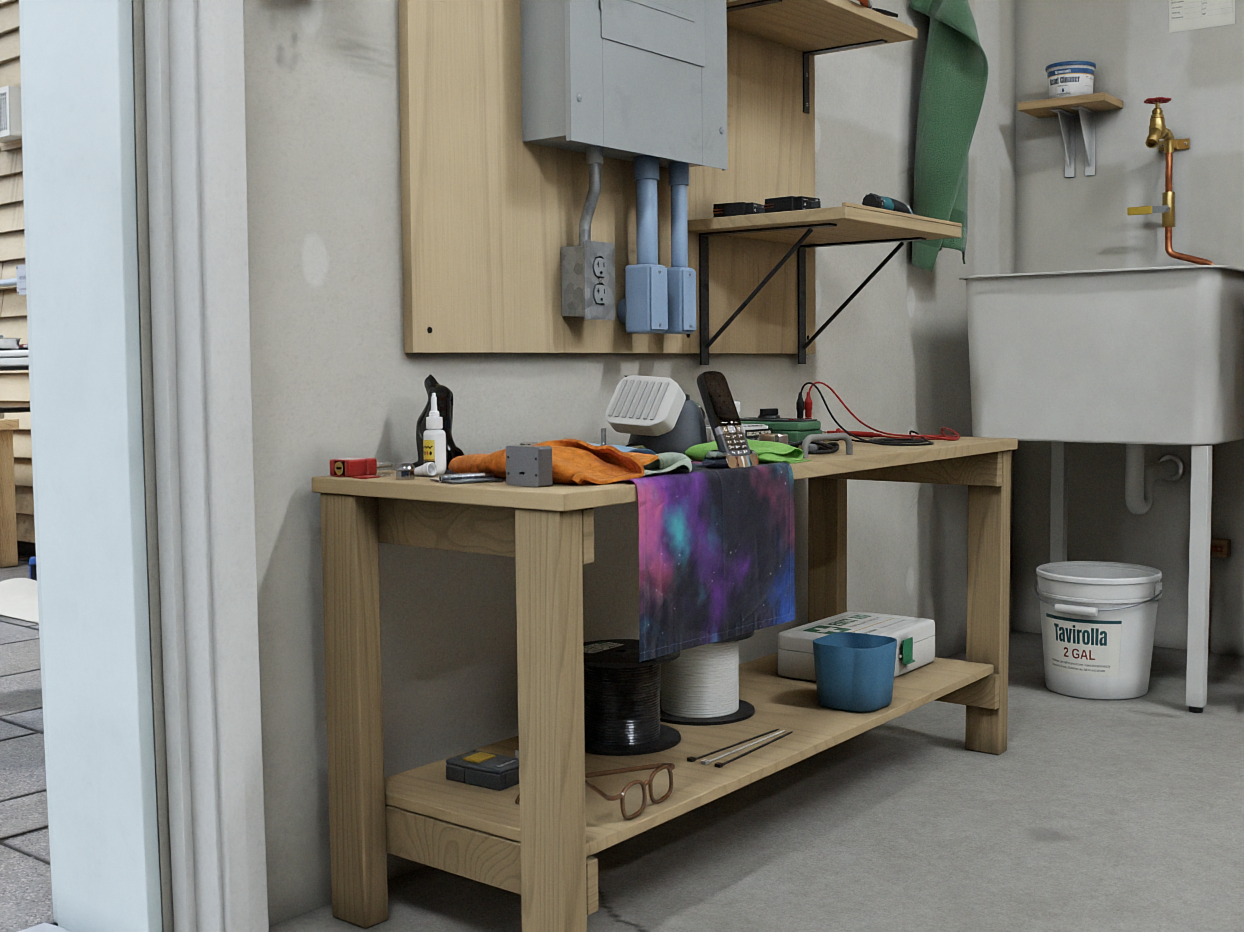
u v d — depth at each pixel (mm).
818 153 2629
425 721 1855
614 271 2034
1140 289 2617
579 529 1444
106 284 1496
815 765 2319
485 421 1929
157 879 1531
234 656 1498
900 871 1826
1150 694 2778
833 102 2668
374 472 1664
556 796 1443
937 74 2868
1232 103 3066
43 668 1643
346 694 1644
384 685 1794
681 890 1769
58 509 1586
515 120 1930
